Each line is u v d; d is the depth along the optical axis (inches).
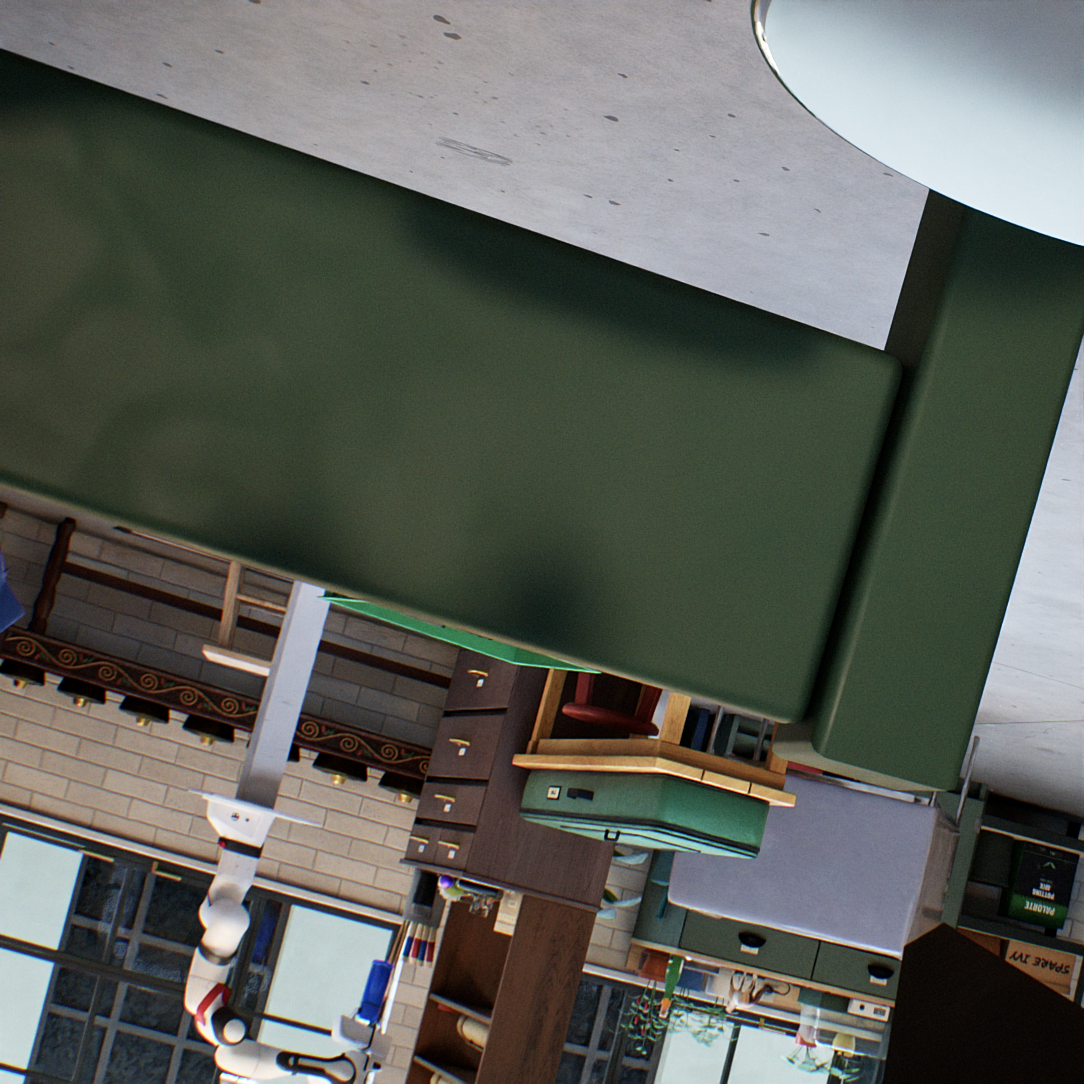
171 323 17.39
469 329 18.16
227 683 335.90
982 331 19.36
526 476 18.25
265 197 17.68
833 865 273.41
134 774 328.68
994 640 19.30
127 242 17.31
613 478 18.49
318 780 338.76
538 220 129.23
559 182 121.89
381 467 17.87
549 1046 283.35
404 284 18.01
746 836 240.96
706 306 18.82
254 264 17.63
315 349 17.75
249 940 335.43
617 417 18.52
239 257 17.59
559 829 288.29
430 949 308.70
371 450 17.86
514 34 103.17
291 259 17.73
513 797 286.73
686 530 18.66
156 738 330.71
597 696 292.78
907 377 19.39
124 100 17.38
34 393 17.02
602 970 349.42
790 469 18.98
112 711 328.89
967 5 6.81
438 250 18.12
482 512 18.12
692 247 127.36
